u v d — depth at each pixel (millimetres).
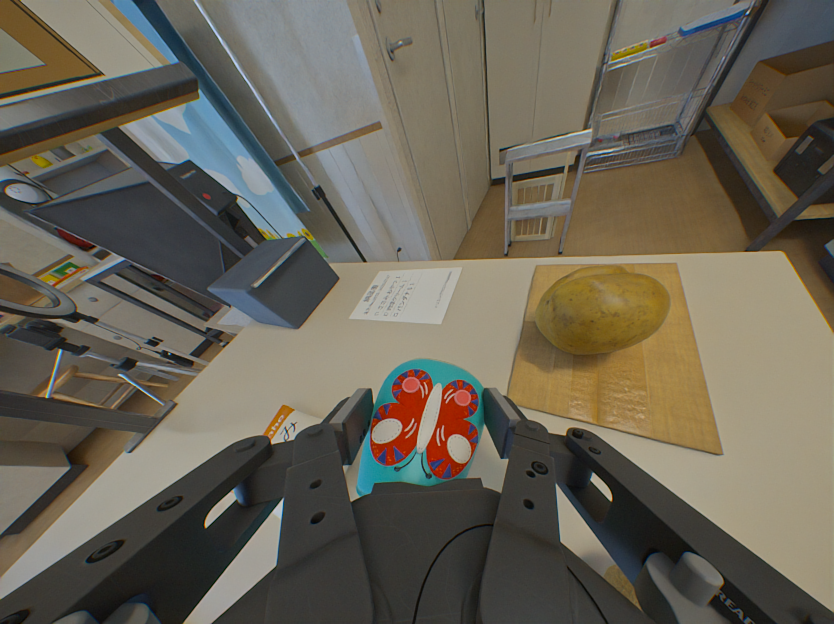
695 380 135
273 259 264
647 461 124
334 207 1251
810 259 934
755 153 1165
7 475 1257
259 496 63
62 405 210
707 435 119
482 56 1483
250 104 931
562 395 151
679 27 1330
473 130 1590
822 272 892
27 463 1327
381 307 273
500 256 1538
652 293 109
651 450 126
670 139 1593
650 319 111
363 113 826
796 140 1026
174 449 236
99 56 154
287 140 830
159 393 1788
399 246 1336
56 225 511
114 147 212
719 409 127
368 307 280
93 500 227
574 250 1365
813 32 1287
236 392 260
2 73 129
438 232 1372
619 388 144
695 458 119
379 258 1497
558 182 1209
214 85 789
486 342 200
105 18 156
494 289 235
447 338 215
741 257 176
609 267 143
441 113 1165
